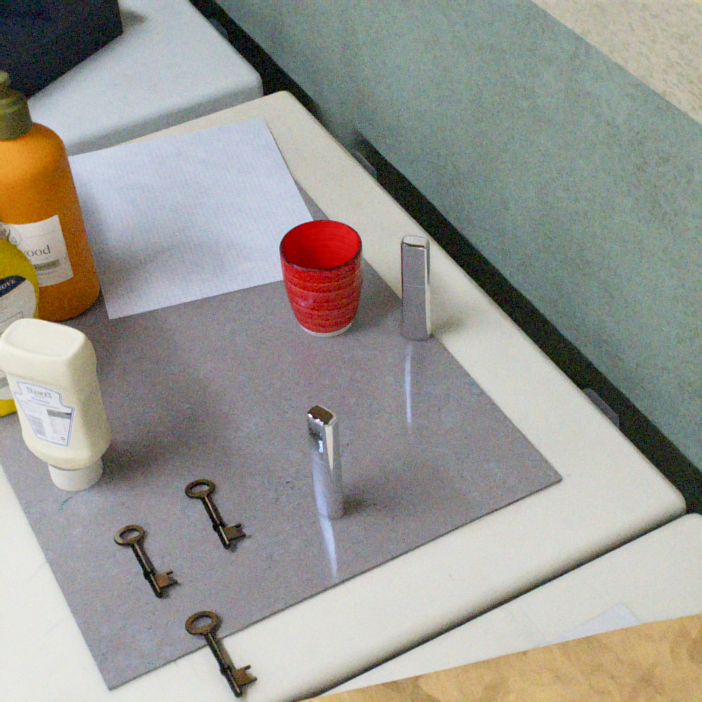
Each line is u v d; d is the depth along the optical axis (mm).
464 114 1380
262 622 1001
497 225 1401
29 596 1029
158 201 1386
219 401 1169
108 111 1558
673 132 1075
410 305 1187
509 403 1155
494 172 1366
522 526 1056
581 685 945
